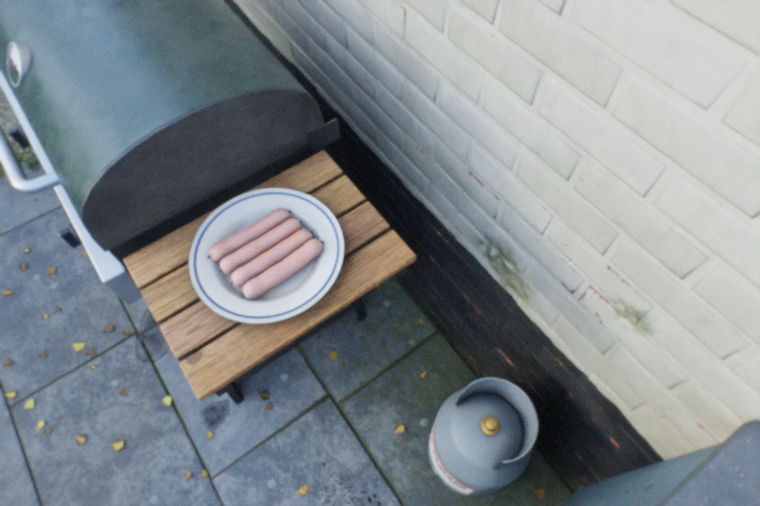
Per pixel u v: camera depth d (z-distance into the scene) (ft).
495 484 3.780
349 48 3.733
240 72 2.549
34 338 5.560
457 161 3.275
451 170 3.399
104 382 5.293
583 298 2.905
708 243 2.011
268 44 5.199
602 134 2.156
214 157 2.615
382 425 4.991
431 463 4.494
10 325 5.643
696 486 2.152
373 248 2.686
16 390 5.287
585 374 3.369
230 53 2.635
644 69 1.853
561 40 2.083
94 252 2.897
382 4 3.042
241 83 2.492
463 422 3.799
